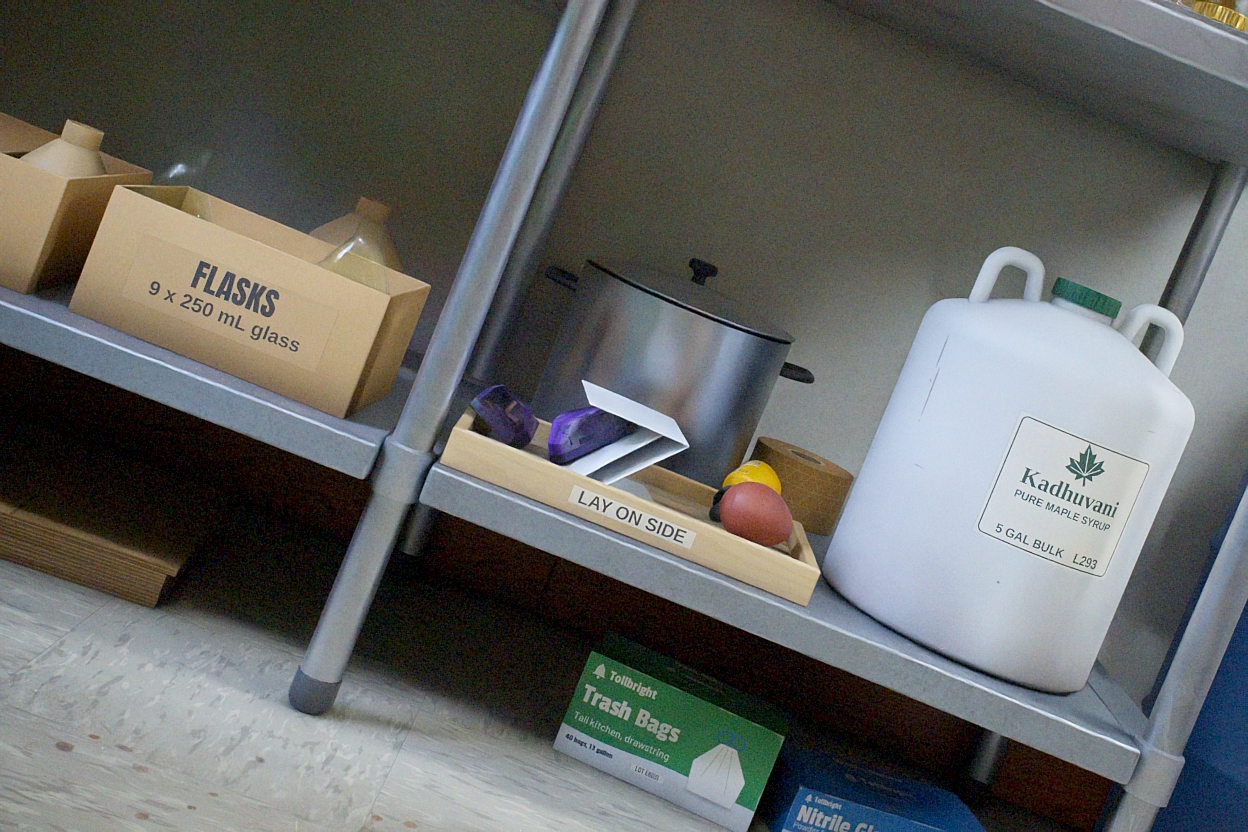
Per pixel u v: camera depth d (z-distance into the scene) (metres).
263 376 1.543
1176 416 1.608
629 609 2.103
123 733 1.371
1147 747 1.571
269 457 2.070
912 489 1.615
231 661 1.591
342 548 2.051
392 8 2.042
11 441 1.820
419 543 2.016
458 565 2.090
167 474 1.915
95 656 1.489
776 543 1.620
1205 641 1.562
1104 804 1.994
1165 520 2.133
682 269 2.083
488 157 2.062
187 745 1.393
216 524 1.829
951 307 1.658
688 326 1.774
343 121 2.052
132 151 2.047
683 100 2.064
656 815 1.637
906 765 2.121
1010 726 1.550
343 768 1.462
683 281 1.863
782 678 2.118
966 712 1.548
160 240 1.535
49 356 1.490
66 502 1.701
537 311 2.081
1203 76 1.501
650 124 2.065
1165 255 2.102
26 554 1.619
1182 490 2.130
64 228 1.569
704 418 1.799
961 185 2.085
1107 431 1.571
